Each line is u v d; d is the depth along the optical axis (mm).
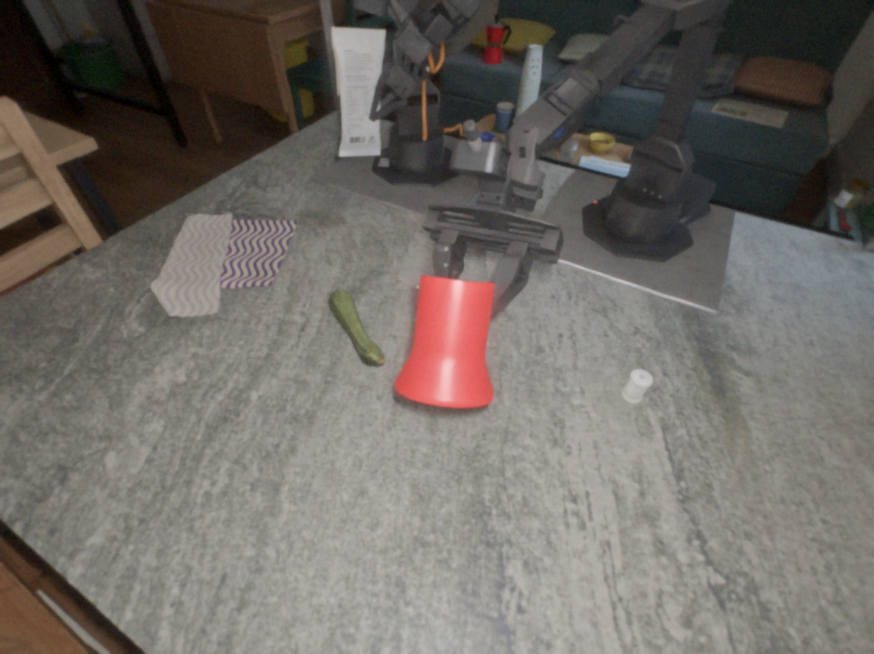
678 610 449
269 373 644
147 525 499
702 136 2050
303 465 549
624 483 538
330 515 509
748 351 682
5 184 1000
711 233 876
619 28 521
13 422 585
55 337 686
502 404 612
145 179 2401
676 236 853
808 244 869
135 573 466
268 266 802
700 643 431
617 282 784
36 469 542
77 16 3201
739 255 843
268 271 792
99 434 575
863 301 761
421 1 609
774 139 1922
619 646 428
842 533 502
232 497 521
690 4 499
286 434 578
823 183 2452
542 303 749
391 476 541
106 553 479
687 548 489
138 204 2236
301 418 594
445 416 599
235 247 840
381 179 1003
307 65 2326
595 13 2580
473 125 359
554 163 1086
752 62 2153
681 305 749
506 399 618
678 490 533
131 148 2641
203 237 859
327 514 509
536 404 613
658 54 2196
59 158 1069
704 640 432
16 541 751
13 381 629
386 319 719
